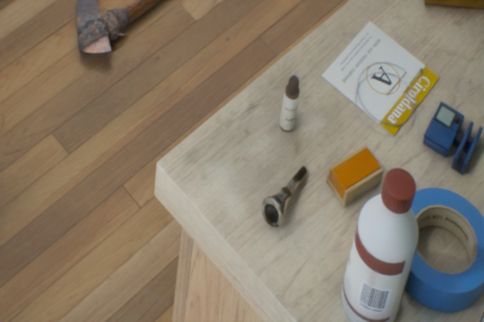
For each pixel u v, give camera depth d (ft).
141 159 7.749
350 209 3.956
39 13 8.341
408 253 3.494
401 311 3.757
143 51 8.280
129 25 8.400
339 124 4.158
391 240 3.464
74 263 7.232
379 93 4.262
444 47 4.446
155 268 7.293
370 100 4.237
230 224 3.851
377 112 4.210
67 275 7.176
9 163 7.579
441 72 4.371
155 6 8.540
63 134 7.771
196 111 8.044
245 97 4.166
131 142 7.815
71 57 8.154
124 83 8.091
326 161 4.056
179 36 8.409
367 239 3.493
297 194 3.959
